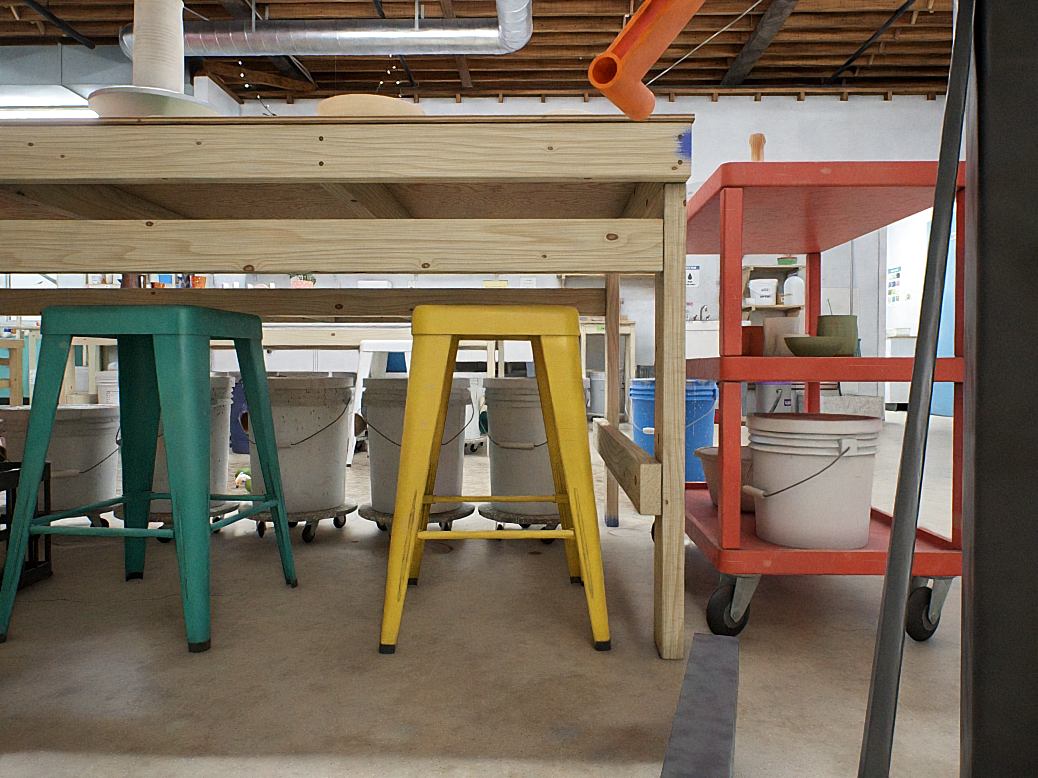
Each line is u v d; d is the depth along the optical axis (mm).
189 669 1211
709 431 2522
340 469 2157
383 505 2068
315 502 2087
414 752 952
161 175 1223
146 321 1335
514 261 1252
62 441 2081
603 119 1200
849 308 6945
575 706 1082
